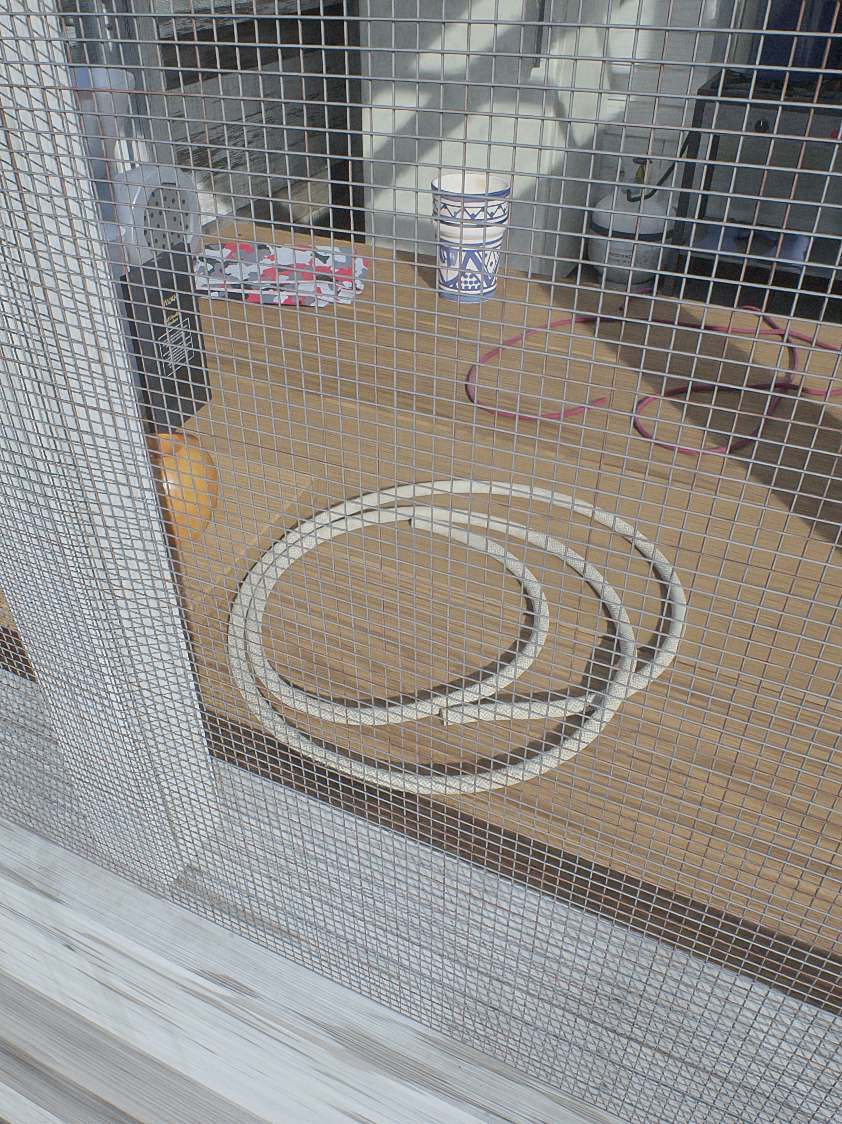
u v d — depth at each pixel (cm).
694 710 47.9
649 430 72.0
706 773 44.5
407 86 279.5
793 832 41.8
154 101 250.0
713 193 12.2
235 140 295.8
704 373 80.4
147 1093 51.2
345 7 13.0
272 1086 40.3
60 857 36.0
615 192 12.8
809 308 317.4
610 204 312.3
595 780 44.2
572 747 44.7
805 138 11.4
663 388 14.2
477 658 50.9
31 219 20.3
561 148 12.8
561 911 34.4
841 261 281.0
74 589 25.6
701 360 82.6
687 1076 29.6
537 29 248.7
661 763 45.0
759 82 287.8
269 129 310.9
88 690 27.8
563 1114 28.6
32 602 26.4
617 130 324.3
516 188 282.9
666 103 312.2
